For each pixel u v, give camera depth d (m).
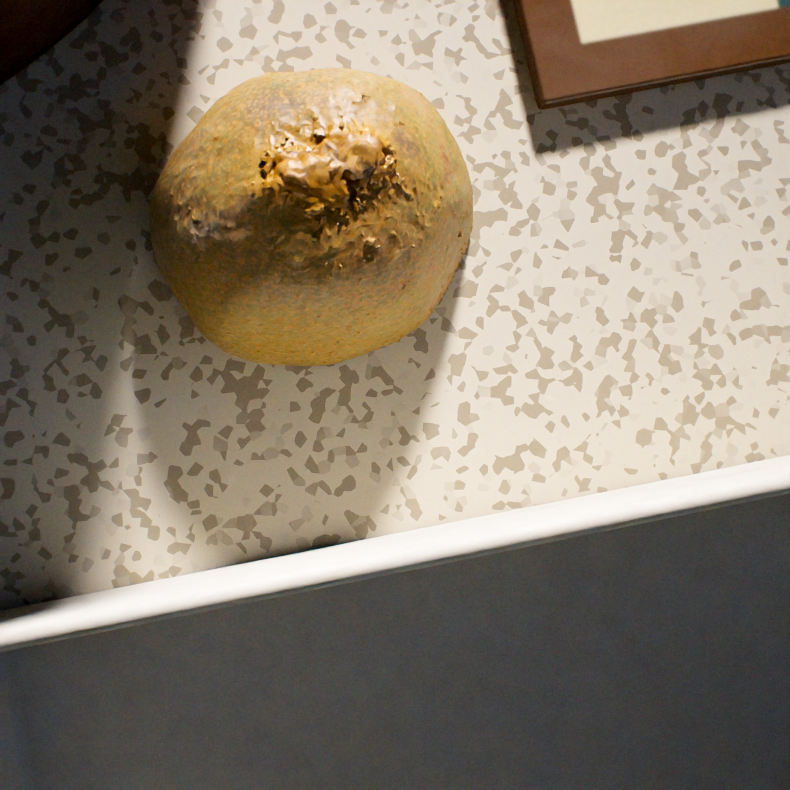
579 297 0.246
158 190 0.222
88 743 0.226
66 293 0.235
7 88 0.237
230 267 0.212
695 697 0.240
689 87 0.252
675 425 0.247
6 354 0.233
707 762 0.239
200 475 0.236
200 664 0.230
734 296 0.250
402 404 0.241
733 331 0.249
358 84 0.215
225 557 0.235
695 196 0.250
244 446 0.237
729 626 0.241
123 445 0.234
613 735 0.237
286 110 0.212
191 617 0.230
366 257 0.211
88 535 0.233
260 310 0.216
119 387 0.235
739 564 0.242
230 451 0.237
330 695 0.232
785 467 0.216
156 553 0.234
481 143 0.246
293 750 0.230
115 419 0.235
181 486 0.235
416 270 0.218
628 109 0.250
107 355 0.235
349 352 0.234
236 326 0.222
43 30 0.226
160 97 0.240
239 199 0.208
